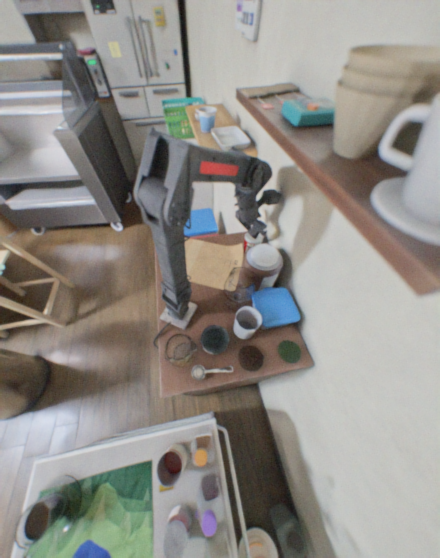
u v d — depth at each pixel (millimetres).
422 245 151
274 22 450
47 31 1734
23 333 1470
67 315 1548
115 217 1899
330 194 211
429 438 270
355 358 380
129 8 1338
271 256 546
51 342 1427
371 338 336
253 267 550
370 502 407
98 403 1205
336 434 485
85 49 1691
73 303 1608
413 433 292
